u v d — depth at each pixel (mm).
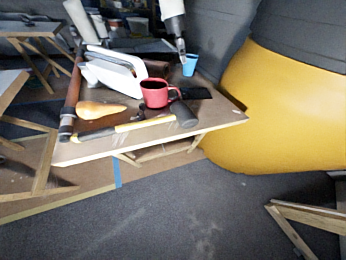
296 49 301
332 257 689
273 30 318
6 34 960
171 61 662
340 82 260
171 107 334
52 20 1830
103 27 842
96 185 855
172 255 651
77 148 270
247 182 944
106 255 635
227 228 745
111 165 959
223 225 753
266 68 366
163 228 724
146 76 331
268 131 445
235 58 506
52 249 636
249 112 461
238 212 805
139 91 363
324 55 250
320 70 272
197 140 740
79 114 286
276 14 300
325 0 219
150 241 682
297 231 758
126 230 706
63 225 702
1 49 1882
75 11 623
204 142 957
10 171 878
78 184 851
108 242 668
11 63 1996
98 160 979
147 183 888
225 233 728
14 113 1260
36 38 1354
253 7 1111
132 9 1745
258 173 847
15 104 1349
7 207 739
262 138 487
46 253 625
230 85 517
